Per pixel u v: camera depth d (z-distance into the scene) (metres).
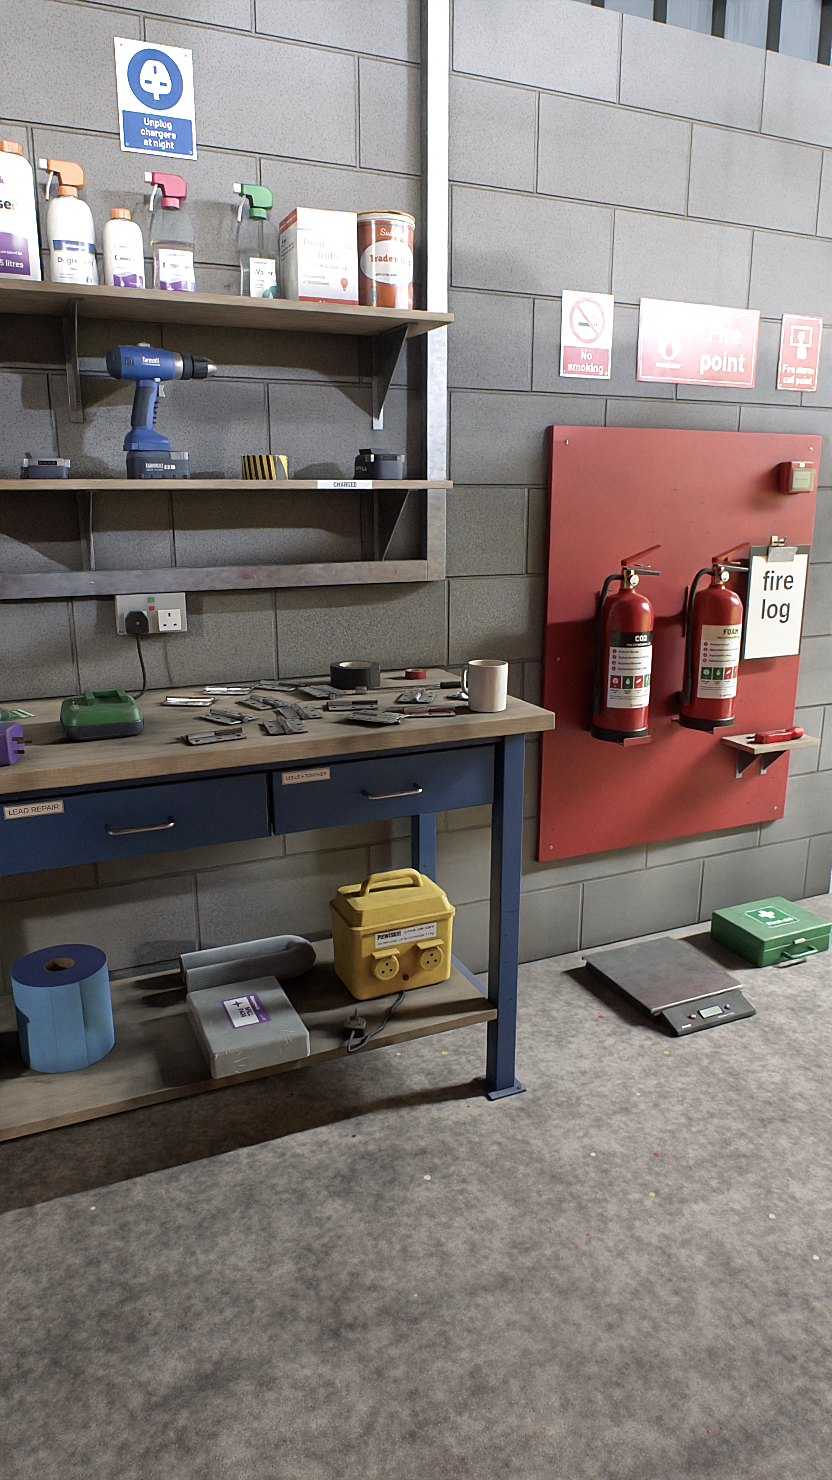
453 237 2.163
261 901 2.356
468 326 2.228
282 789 1.768
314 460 2.152
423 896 2.143
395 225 1.935
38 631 1.996
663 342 2.451
